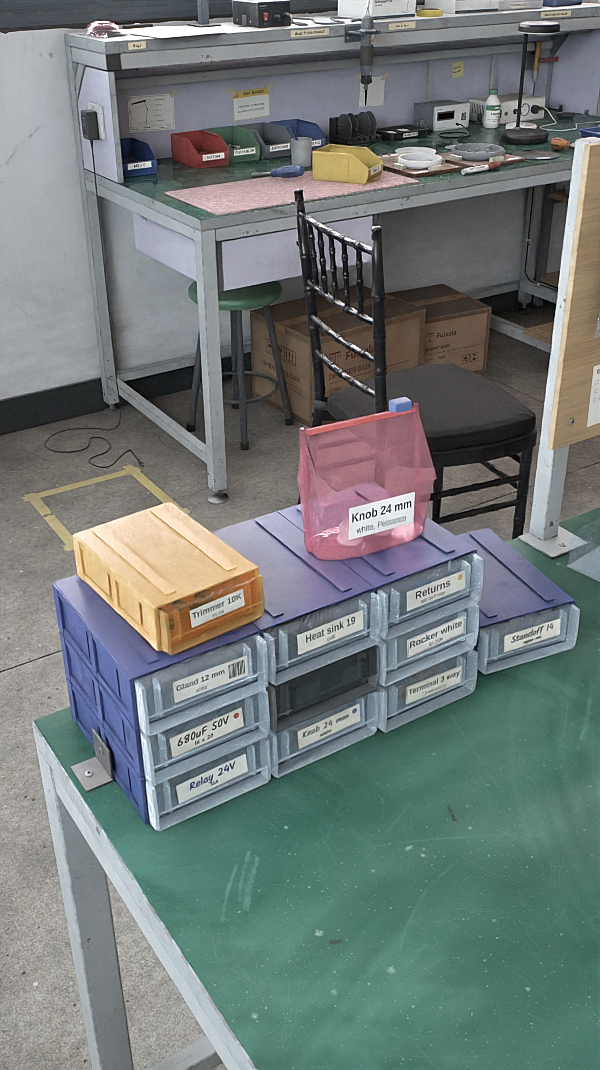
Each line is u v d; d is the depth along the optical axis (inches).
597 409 47.56
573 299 43.69
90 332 132.52
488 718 39.31
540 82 151.52
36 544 108.62
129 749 34.39
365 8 125.10
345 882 32.74
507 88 148.80
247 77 126.44
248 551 38.11
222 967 30.15
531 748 37.88
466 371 98.77
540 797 35.79
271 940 30.93
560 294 44.71
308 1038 28.23
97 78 111.28
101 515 113.72
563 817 34.99
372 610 36.15
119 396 138.07
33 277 125.55
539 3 136.64
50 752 38.10
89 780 36.60
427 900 32.12
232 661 33.10
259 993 29.41
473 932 31.10
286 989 29.51
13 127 117.09
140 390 139.39
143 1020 61.82
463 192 116.08
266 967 30.14
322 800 35.77
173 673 33.90
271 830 34.63
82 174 121.74
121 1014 47.19
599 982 29.61
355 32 119.80
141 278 133.17
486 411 90.87
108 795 36.07
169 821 34.88
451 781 36.49
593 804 35.48
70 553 107.03
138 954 65.74
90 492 118.26
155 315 136.44
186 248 108.11
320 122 135.06
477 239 160.51
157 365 137.49
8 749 82.00
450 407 91.72
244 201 105.80
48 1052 60.14
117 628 34.09
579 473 121.04
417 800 35.73
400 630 37.10
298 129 131.62
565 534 50.56
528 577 43.74
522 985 29.55
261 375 133.17
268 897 32.27
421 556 37.70
